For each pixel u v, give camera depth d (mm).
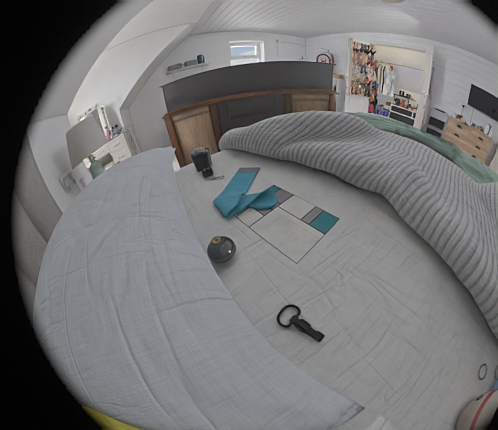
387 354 151
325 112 433
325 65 964
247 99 1069
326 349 166
